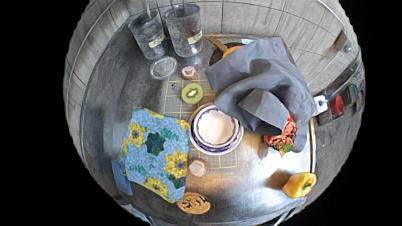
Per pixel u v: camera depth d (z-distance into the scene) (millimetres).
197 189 213
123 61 348
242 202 189
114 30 279
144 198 172
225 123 285
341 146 767
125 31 327
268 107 185
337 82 823
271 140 216
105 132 230
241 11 384
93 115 189
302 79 292
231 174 235
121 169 190
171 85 351
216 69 319
